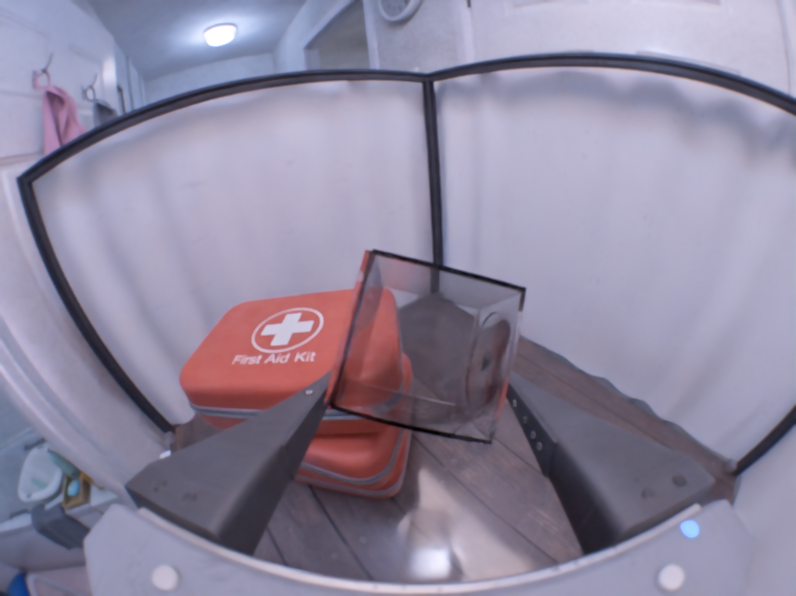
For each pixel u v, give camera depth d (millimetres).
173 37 877
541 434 79
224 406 227
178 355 406
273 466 68
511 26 466
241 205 395
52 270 192
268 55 1817
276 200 430
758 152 106
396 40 784
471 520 290
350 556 258
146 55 895
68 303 223
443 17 590
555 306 493
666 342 313
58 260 203
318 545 270
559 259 447
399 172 552
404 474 330
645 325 347
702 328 256
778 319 130
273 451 71
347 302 332
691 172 207
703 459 232
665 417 328
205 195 347
